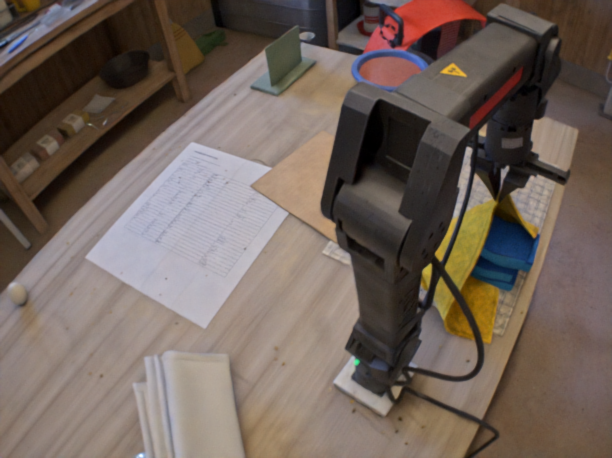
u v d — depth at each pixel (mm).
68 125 2077
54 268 809
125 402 638
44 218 2067
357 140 301
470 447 1299
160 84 2318
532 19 369
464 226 652
